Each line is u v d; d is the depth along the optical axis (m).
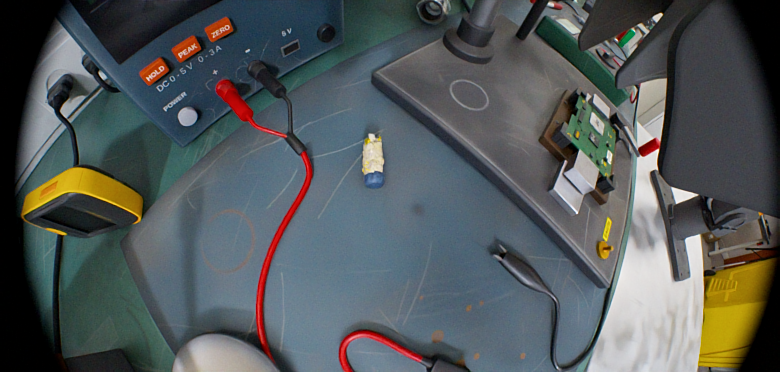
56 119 0.090
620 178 0.168
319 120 0.154
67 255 0.075
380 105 0.167
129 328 0.077
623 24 0.091
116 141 0.119
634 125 0.235
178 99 0.099
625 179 0.169
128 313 0.081
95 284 0.078
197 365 0.078
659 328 0.169
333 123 0.154
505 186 0.144
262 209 0.125
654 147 0.158
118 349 0.064
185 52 0.083
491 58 0.187
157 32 0.064
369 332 0.106
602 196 0.143
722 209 0.136
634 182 0.198
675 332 0.169
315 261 0.119
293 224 0.125
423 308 0.119
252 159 0.135
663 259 0.211
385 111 0.165
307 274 0.116
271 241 0.119
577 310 0.130
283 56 0.145
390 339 0.106
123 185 0.085
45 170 0.085
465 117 0.155
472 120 0.155
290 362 0.096
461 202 0.147
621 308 0.173
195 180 0.122
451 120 0.151
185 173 0.122
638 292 0.184
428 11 0.228
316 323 0.107
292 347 0.099
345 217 0.132
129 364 0.064
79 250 0.081
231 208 0.121
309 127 0.150
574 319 0.127
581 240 0.134
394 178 0.146
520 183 0.142
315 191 0.134
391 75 0.159
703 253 1.271
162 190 0.116
